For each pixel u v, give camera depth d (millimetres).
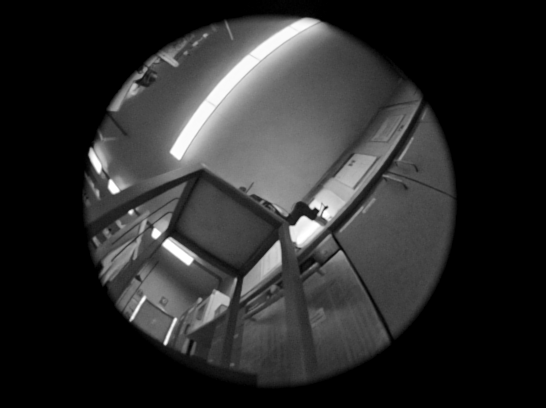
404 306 217
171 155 2925
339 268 482
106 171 2940
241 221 680
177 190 3165
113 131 2594
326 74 2414
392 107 2123
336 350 257
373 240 451
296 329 231
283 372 289
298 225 2683
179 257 3453
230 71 2224
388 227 423
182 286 3836
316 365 156
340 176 2508
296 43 2163
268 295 693
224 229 693
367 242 469
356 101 2576
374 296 315
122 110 2436
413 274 252
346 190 2119
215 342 719
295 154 2962
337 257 526
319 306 430
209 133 2817
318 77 2449
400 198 436
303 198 3203
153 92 2412
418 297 197
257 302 718
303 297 318
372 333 225
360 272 415
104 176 2982
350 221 614
